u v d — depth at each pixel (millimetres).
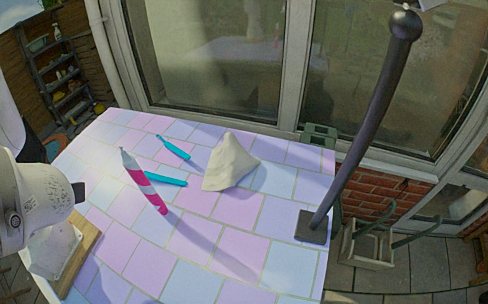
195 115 933
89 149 488
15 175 58
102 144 503
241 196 385
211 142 500
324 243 299
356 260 803
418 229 1013
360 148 169
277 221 345
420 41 400
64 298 185
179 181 401
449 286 666
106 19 608
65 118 2040
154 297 236
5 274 514
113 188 390
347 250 893
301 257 294
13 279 538
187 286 257
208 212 359
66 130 2002
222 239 320
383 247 1009
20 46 1044
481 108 389
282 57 625
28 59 1147
